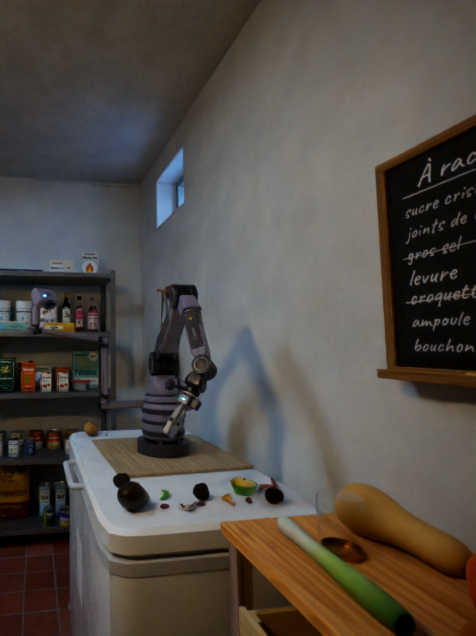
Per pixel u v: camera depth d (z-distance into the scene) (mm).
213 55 1725
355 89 1012
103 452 1478
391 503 739
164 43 1655
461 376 676
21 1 1449
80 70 1817
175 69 1812
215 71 1814
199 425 1953
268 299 1383
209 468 1279
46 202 3005
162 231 2568
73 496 1583
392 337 867
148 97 2019
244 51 1560
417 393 837
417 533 679
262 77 1432
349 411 1017
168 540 881
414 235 828
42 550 2381
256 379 1452
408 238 841
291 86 1267
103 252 3042
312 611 562
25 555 2326
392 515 718
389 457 901
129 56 1729
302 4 1221
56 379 2758
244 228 1549
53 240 2989
